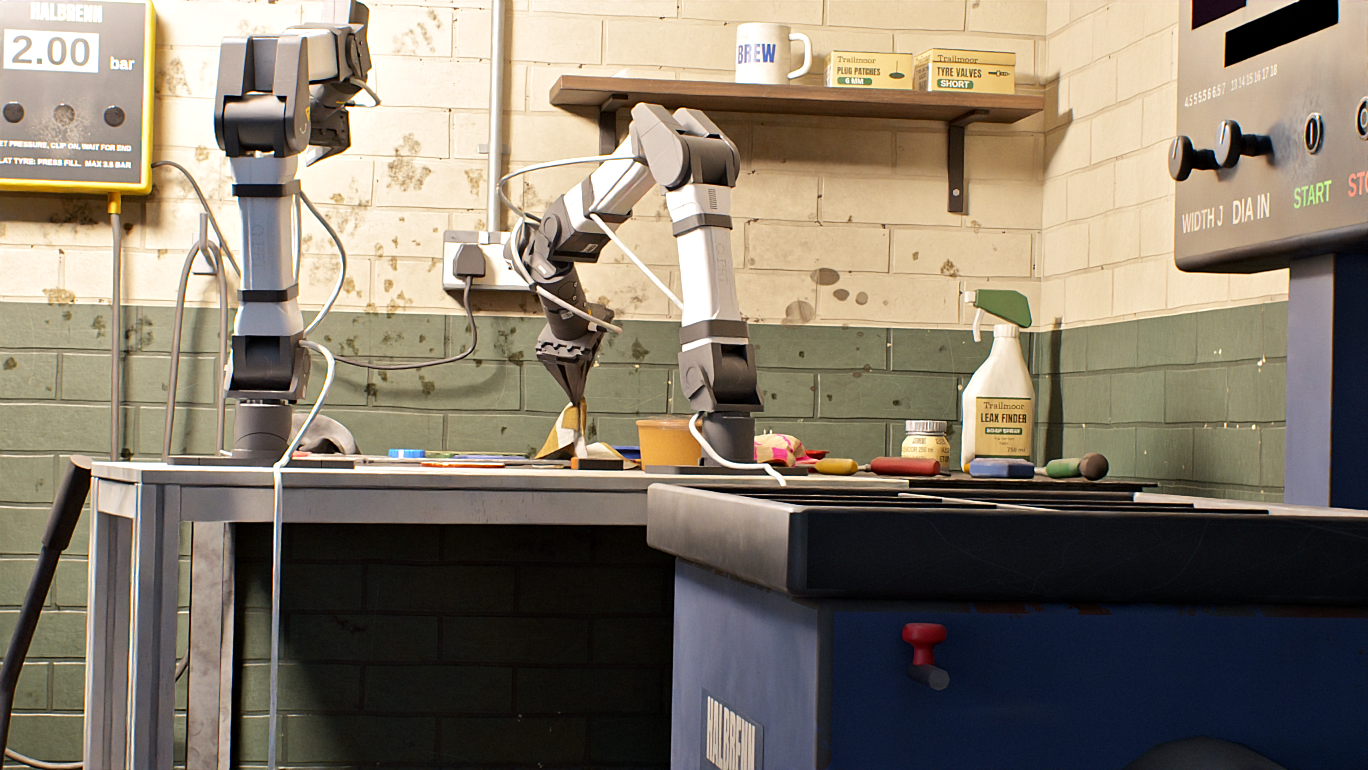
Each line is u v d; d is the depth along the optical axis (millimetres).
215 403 3698
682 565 1884
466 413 3753
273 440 2718
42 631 3657
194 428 3693
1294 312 1760
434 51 3753
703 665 1775
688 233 2984
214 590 3080
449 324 3751
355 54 2942
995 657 1399
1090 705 1406
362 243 3733
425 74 3750
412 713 3735
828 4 3843
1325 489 1699
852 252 3844
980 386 3712
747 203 3820
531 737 3761
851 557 1377
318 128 3078
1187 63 1899
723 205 2992
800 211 3832
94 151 3594
